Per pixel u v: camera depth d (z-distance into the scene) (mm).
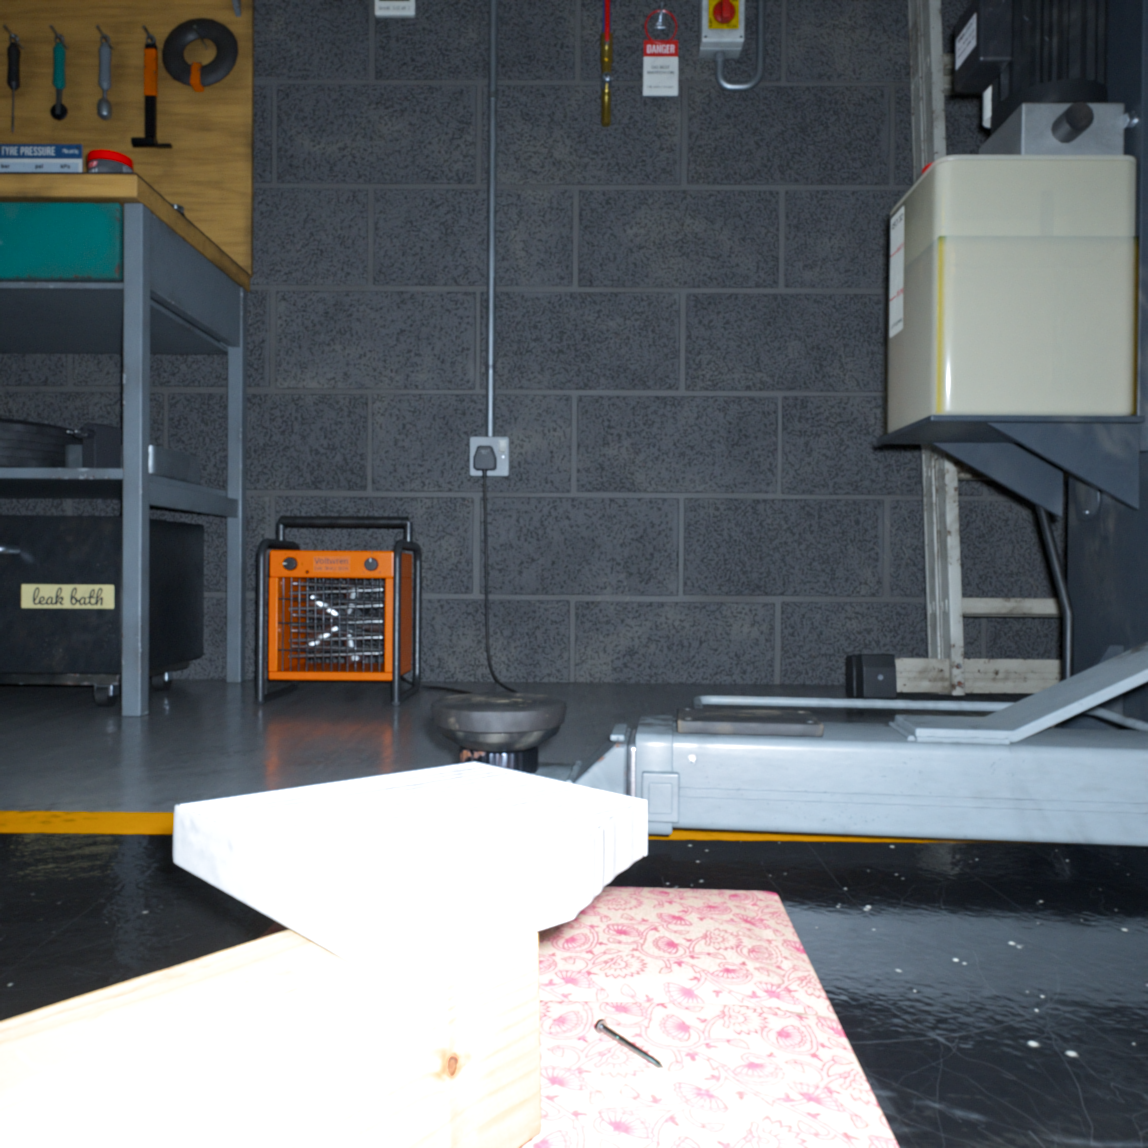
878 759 779
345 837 424
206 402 2073
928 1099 446
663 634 2068
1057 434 1092
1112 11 1156
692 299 2062
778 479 2067
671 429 2064
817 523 2063
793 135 2056
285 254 2070
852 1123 416
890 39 2053
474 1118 357
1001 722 818
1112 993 560
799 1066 459
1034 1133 420
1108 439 1091
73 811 954
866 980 575
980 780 769
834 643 2064
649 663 2069
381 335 2068
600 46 2059
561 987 541
